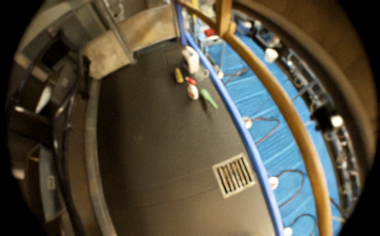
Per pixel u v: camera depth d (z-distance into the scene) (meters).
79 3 1.032
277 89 0.333
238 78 2.280
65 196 0.216
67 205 0.200
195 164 0.936
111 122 1.165
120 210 0.788
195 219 0.746
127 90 1.320
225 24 0.441
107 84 1.423
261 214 0.691
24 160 0.240
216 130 1.034
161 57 1.495
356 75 0.090
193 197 0.827
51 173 0.304
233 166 0.899
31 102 0.384
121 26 0.978
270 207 0.685
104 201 0.815
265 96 2.072
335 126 0.152
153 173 0.929
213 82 1.224
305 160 0.251
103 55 1.189
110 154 1.020
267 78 0.357
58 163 0.275
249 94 2.122
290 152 1.605
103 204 0.791
